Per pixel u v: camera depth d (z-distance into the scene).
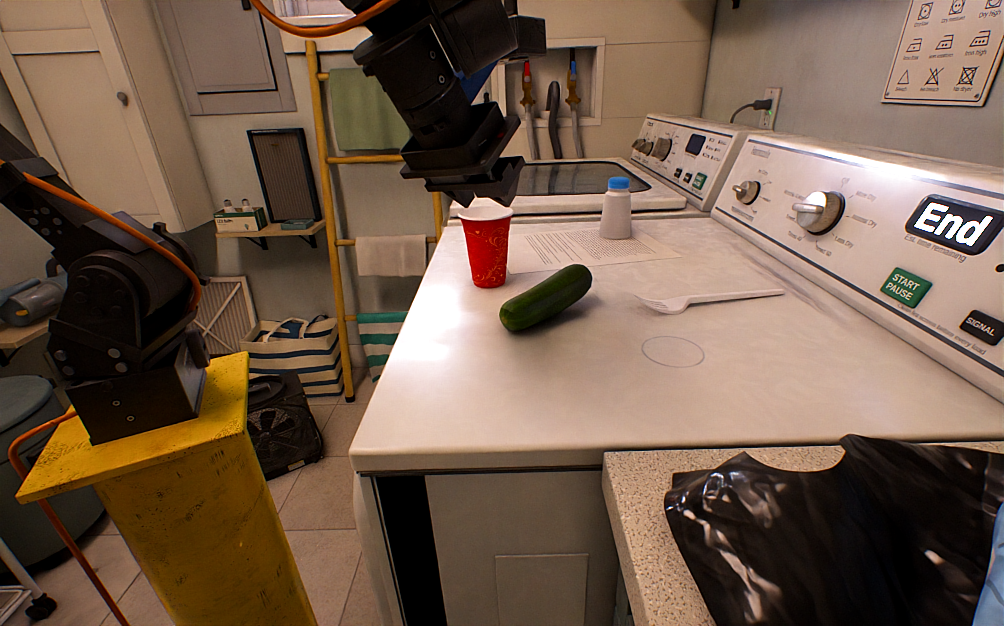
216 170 1.803
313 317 2.088
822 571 0.235
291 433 1.608
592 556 0.440
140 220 1.660
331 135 1.747
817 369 0.465
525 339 0.541
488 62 0.361
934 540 0.266
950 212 0.488
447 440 0.391
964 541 0.262
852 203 0.619
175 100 1.663
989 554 0.255
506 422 0.409
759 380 0.452
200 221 1.776
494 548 0.435
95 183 1.610
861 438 0.307
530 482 0.398
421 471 0.394
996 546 0.211
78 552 0.513
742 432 0.387
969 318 0.441
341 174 1.810
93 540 1.373
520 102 1.611
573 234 0.909
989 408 0.403
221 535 0.515
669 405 0.422
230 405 0.496
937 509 0.277
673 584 0.272
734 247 0.808
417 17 0.338
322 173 1.691
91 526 1.419
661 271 0.719
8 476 1.148
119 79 1.460
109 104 1.499
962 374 0.442
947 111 0.720
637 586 0.277
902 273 0.520
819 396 0.426
